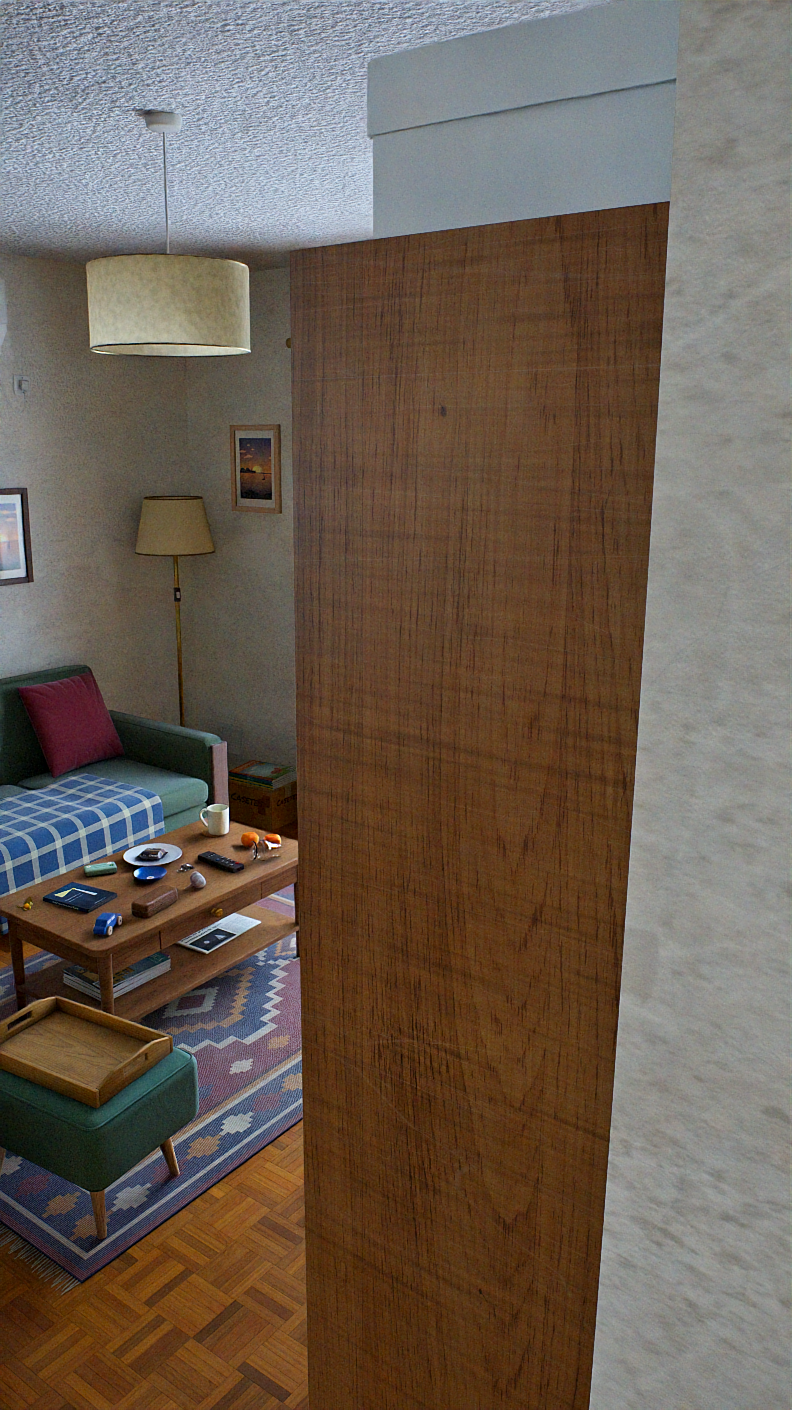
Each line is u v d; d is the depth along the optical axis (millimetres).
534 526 564
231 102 2412
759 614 351
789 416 333
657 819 388
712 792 373
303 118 2534
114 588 5110
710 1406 422
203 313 2477
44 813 4036
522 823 604
